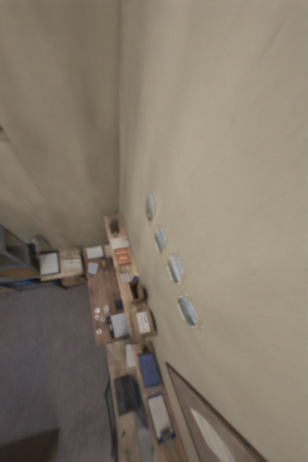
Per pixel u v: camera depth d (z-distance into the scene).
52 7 0.748
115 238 1.233
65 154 1.024
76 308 2.367
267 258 0.243
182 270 0.459
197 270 0.388
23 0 0.738
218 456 0.561
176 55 0.424
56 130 0.942
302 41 0.228
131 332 0.963
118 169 1.151
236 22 0.297
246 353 0.317
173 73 0.434
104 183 1.214
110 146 1.032
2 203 1.267
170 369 0.805
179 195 0.419
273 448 0.355
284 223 0.225
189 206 0.383
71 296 2.440
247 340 0.305
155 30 0.512
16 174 1.096
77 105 0.890
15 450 1.760
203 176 0.336
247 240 0.262
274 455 0.361
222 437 0.496
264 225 0.242
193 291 0.425
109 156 1.072
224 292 0.320
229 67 0.299
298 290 0.225
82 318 2.311
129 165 0.864
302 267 0.217
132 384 1.350
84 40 0.791
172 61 0.438
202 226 0.347
